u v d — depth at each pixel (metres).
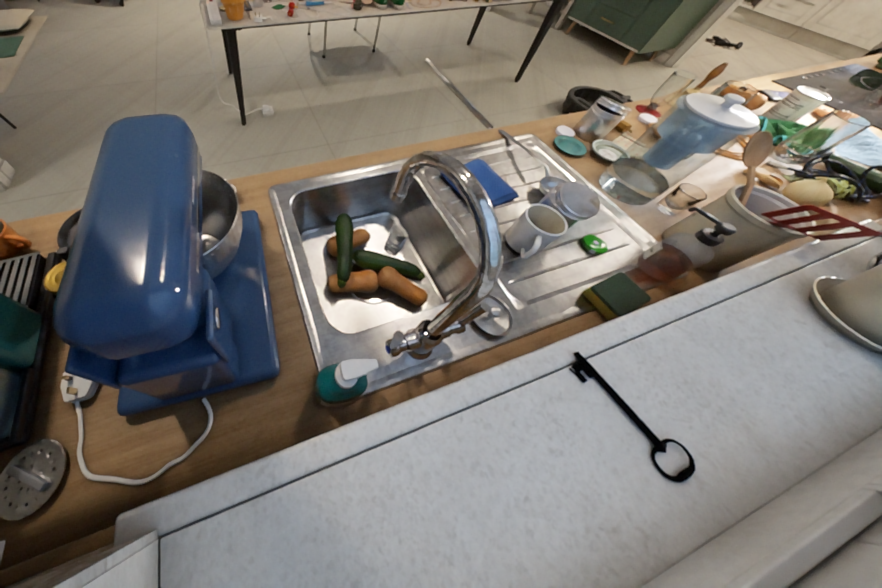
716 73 1.017
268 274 0.648
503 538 0.296
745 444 0.349
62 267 0.539
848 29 3.403
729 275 0.486
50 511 0.420
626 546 0.295
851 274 0.494
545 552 0.291
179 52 3.045
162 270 0.283
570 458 0.335
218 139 2.253
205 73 2.817
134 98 2.534
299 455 0.329
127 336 0.270
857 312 0.420
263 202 0.769
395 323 0.592
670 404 0.371
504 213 0.780
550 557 0.289
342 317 0.774
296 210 0.831
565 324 0.605
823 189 0.783
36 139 2.183
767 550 0.265
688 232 0.689
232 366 0.446
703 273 0.687
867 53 3.617
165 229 0.310
